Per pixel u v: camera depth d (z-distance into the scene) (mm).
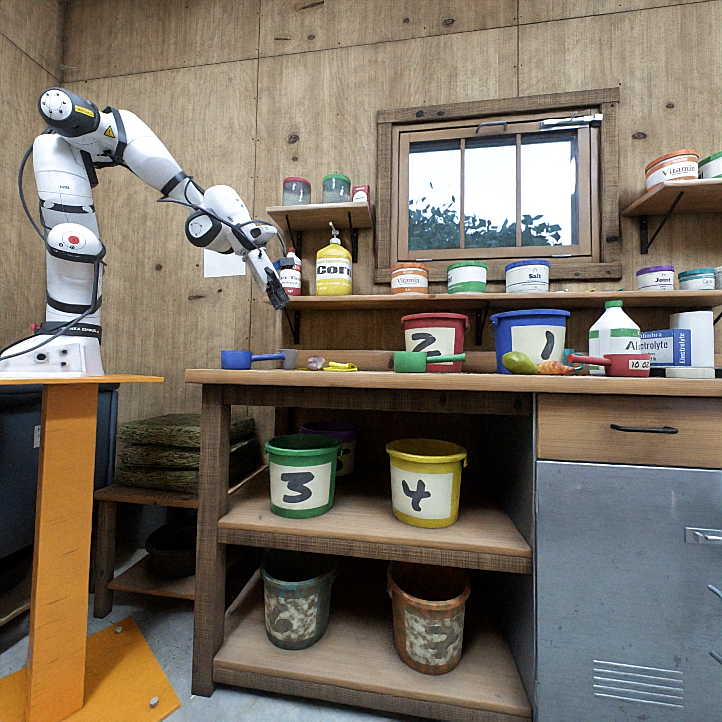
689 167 1138
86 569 845
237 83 1609
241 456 1288
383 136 1473
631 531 736
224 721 822
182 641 1057
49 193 812
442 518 879
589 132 1364
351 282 1388
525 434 838
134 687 892
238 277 1565
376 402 854
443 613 846
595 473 751
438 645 847
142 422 1231
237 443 1278
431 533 853
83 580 840
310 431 1203
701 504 718
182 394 1581
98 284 871
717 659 686
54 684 796
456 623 864
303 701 874
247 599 1115
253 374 850
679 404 732
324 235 1511
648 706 717
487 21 1445
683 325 1151
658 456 734
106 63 1724
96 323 878
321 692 840
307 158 1539
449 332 1083
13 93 1547
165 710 834
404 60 1491
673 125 1319
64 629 811
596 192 1350
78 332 831
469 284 1231
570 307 1336
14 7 1548
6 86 1520
